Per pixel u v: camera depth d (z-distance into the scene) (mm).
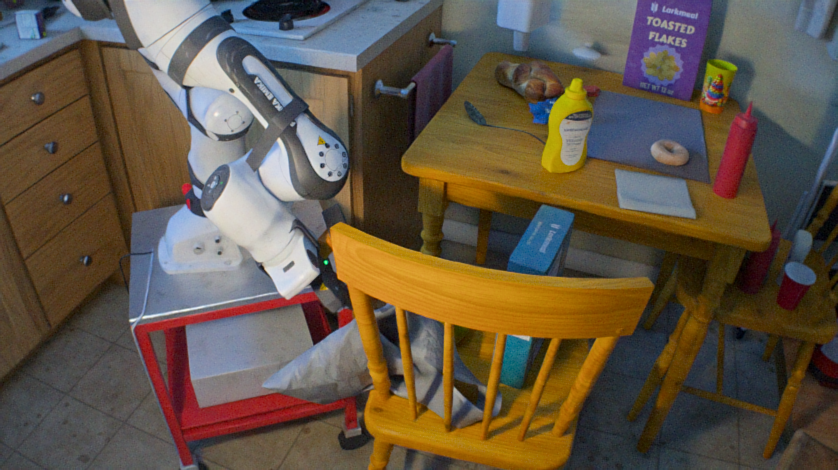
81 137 1662
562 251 1101
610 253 2104
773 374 1770
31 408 1582
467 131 1384
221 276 1215
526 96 1487
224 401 1382
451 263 764
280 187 872
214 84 798
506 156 1295
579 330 780
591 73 1717
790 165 1707
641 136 1397
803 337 1305
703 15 1457
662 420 1462
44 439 1503
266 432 1585
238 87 789
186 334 1426
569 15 1718
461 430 1081
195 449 1526
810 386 1723
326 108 1428
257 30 1413
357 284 857
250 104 803
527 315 764
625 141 1370
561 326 773
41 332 1678
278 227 882
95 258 1828
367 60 1373
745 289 1392
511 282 737
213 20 792
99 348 1791
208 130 1026
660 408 1438
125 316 1912
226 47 777
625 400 1699
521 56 1803
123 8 758
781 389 1715
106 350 1787
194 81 806
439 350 1105
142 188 1810
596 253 2118
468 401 1058
